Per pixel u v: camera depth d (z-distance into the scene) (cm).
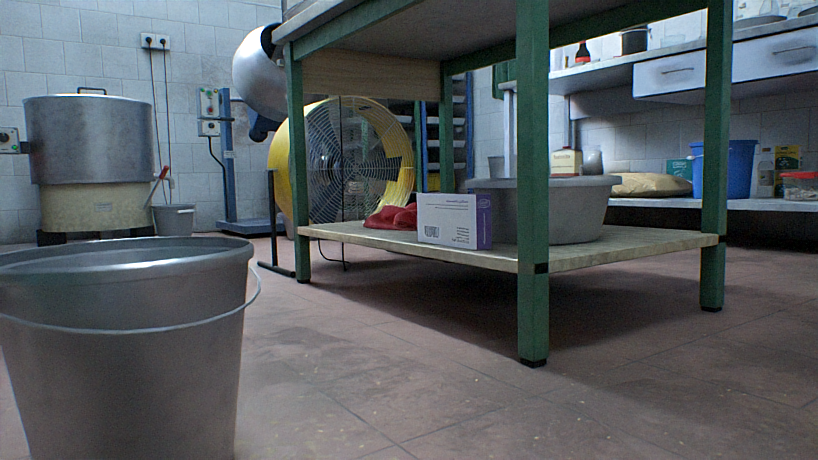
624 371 91.5
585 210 111.1
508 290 157.8
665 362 95.3
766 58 204.1
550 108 367.9
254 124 355.1
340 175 202.3
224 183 336.6
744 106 268.1
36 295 48.5
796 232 253.8
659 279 168.2
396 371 94.3
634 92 249.5
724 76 121.9
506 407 78.5
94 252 70.3
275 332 120.5
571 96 345.1
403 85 195.3
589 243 114.2
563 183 106.1
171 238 73.9
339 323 126.6
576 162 314.3
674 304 136.4
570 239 112.1
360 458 65.3
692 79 227.4
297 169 172.7
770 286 154.3
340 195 202.8
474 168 436.1
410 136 473.6
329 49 178.4
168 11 360.1
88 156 274.4
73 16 331.0
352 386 88.0
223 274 56.6
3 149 262.8
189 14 367.4
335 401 82.2
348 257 232.7
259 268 209.4
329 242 289.9
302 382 90.3
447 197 115.1
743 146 233.9
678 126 296.1
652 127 308.6
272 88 309.7
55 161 272.2
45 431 52.1
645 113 311.4
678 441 67.3
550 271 94.1
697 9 126.4
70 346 49.5
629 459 63.5
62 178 273.0
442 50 187.1
